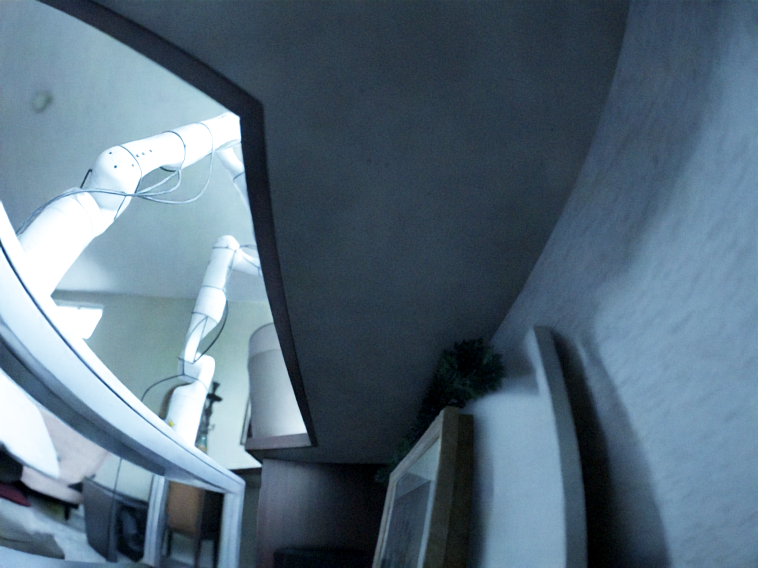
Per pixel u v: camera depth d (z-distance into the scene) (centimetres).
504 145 21.2
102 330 244.6
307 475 91.9
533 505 17.4
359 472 94.7
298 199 24.9
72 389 18.8
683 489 8.9
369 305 35.1
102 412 23.3
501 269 31.3
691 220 11.3
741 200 7.1
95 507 79.3
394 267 30.9
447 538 24.8
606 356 19.4
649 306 15.3
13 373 22.4
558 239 26.7
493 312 36.7
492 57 15.9
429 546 22.4
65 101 115.6
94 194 32.9
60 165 155.2
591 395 20.5
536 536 15.4
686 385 11.3
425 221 26.9
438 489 26.7
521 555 15.9
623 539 11.9
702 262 10.7
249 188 23.6
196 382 74.0
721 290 9.2
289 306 35.0
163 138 43.1
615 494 14.7
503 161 22.3
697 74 7.1
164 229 224.8
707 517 6.0
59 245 23.8
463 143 21.3
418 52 16.1
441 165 22.8
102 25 9.6
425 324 38.0
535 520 16.4
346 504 86.1
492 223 26.9
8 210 164.9
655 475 11.7
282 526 77.8
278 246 28.5
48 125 123.1
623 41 12.3
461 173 23.3
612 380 18.3
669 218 13.2
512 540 18.0
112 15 9.3
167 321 266.6
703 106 7.8
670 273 13.4
